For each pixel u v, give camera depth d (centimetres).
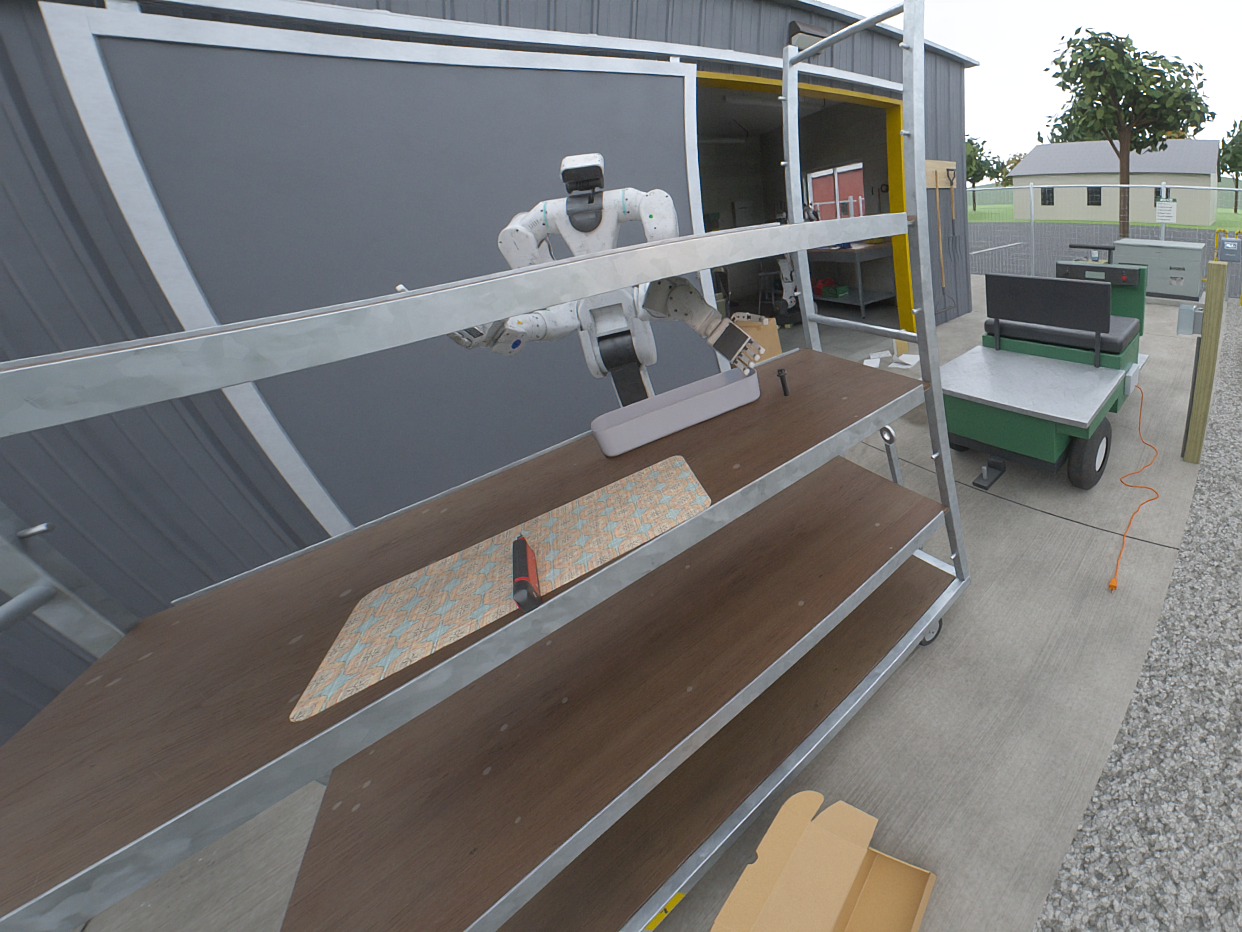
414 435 72.5
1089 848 52.6
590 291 32.6
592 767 27.0
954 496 110.5
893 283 535.5
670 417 65.9
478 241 95.1
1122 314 290.4
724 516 50.5
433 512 29.1
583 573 31.1
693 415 70.5
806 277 114.9
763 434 71.1
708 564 76.3
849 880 39.1
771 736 60.3
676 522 44.6
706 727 40.4
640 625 54.4
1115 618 122.6
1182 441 231.6
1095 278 283.7
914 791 64.6
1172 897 40.6
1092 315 202.7
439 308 17.8
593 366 83.1
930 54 378.2
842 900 35.4
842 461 126.8
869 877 43.2
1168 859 48.4
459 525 29.2
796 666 80.9
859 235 72.3
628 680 42.5
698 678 48.4
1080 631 118.0
